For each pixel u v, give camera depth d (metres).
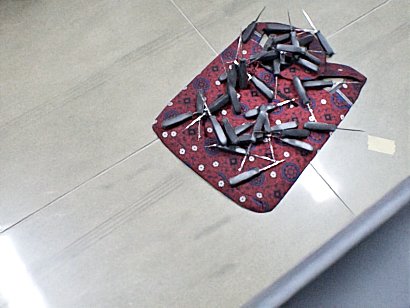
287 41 1.101
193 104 1.039
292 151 1.002
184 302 0.868
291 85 1.078
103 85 1.070
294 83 1.056
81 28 1.139
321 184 0.992
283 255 0.919
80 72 1.082
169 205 0.951
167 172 0.983
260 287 0.889
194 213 0.947
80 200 0.944
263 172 0.976
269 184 0.965
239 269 0.902
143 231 0.924
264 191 0.957
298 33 1.158
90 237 0.912
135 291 0.872
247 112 1.017
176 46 1.132
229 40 1.151
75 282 0.873
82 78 1.075
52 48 1.108
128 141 1.010
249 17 1.188
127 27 1.149
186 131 1.008
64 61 1.093
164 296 0.871
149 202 0.951
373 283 0.201
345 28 1.191
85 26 1.143
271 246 0.926
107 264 0.891
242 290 0.885
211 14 1.184
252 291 0.885
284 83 1.079
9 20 1.137
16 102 1.036
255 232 0.937
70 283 0.871
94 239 0.911
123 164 0.985
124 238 0.915
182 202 0.956
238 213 0.952
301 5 1.217
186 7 1.190
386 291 0.199
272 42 1.084
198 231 0.930
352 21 1.203
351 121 1.067
